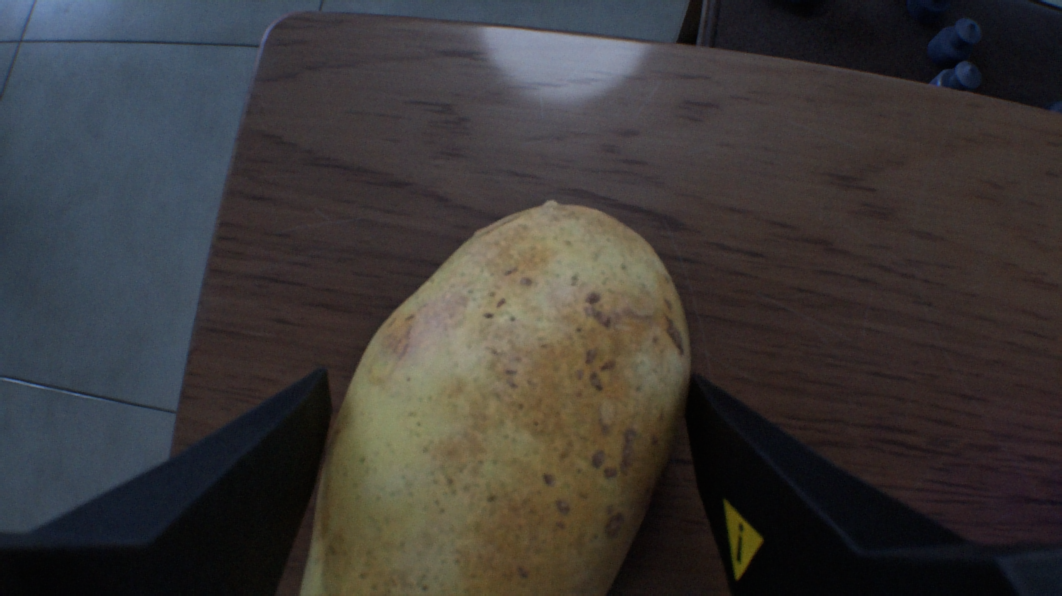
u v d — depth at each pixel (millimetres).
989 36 486
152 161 987
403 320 122
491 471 104
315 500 158
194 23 1023
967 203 161
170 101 1002
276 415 102
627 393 112
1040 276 157
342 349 163
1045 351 154
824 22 489
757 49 491
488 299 114
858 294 159
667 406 117
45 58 1032
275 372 163
